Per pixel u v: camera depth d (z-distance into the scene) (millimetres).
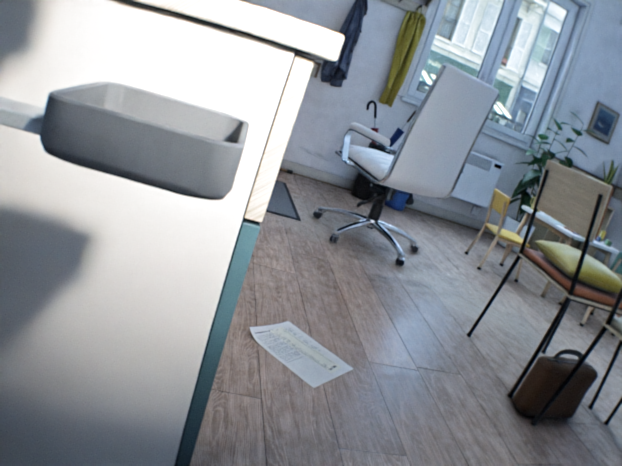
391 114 3994
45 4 353
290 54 401
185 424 528
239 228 462
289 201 3153
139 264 449
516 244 3139
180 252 450
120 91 240
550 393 1510
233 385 1245
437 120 2395
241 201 441
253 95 409
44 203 414
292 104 419
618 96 4214
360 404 1349
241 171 432
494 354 1964
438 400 1494
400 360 1670
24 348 463
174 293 464
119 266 446
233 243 455
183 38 383
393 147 4099
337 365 1508
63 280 443
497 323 2326
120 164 169
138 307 464
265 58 400
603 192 1446
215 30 385
